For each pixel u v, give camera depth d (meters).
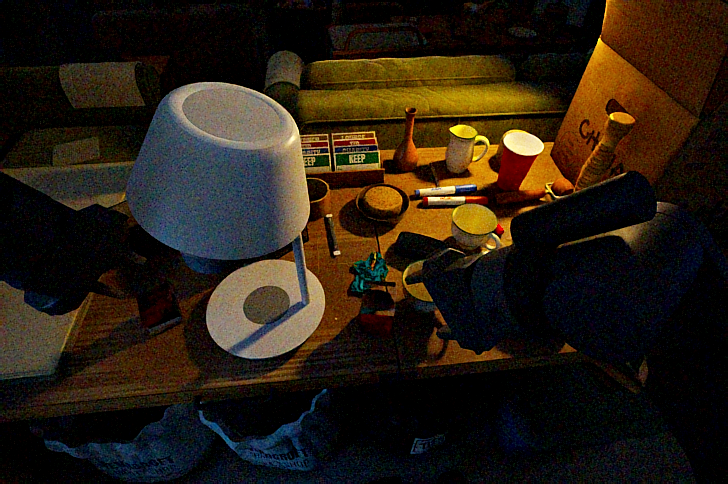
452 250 0.435
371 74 1.020
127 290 0.665
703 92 0.540
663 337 0.304
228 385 0.561
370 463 1.158
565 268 0.276
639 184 0.251
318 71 1.009
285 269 0.682
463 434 1.218
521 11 2.383
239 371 0.575
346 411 1.141
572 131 0.857
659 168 0.634
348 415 1.248
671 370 0.282
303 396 1.225
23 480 0.896
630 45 0.668
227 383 0.562
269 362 0.585
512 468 1.158
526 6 2.425
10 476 0.858
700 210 0.706
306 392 1.230
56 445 0.838
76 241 0.382
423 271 0.436
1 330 0.586
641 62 0.652
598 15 3.116
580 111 0.826
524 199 0.823
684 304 0.294
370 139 0.883
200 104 0.375
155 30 1.936
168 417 0.919
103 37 1.935
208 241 0.380
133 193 0.389
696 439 0.264
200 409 0.560
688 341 0.297
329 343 0.608
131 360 0.582
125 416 1.226
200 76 2.124
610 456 1.186
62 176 0.826
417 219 0.797
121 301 0.650
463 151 0.851
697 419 0.257
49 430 0.853
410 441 1.042
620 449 1.200
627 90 0.692
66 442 0.833
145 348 0.595
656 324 0.226
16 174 0.827
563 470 1.158
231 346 0.583
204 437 1.048
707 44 0.514
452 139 0.852
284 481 1.122
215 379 0.566
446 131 1.035
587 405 1.006
